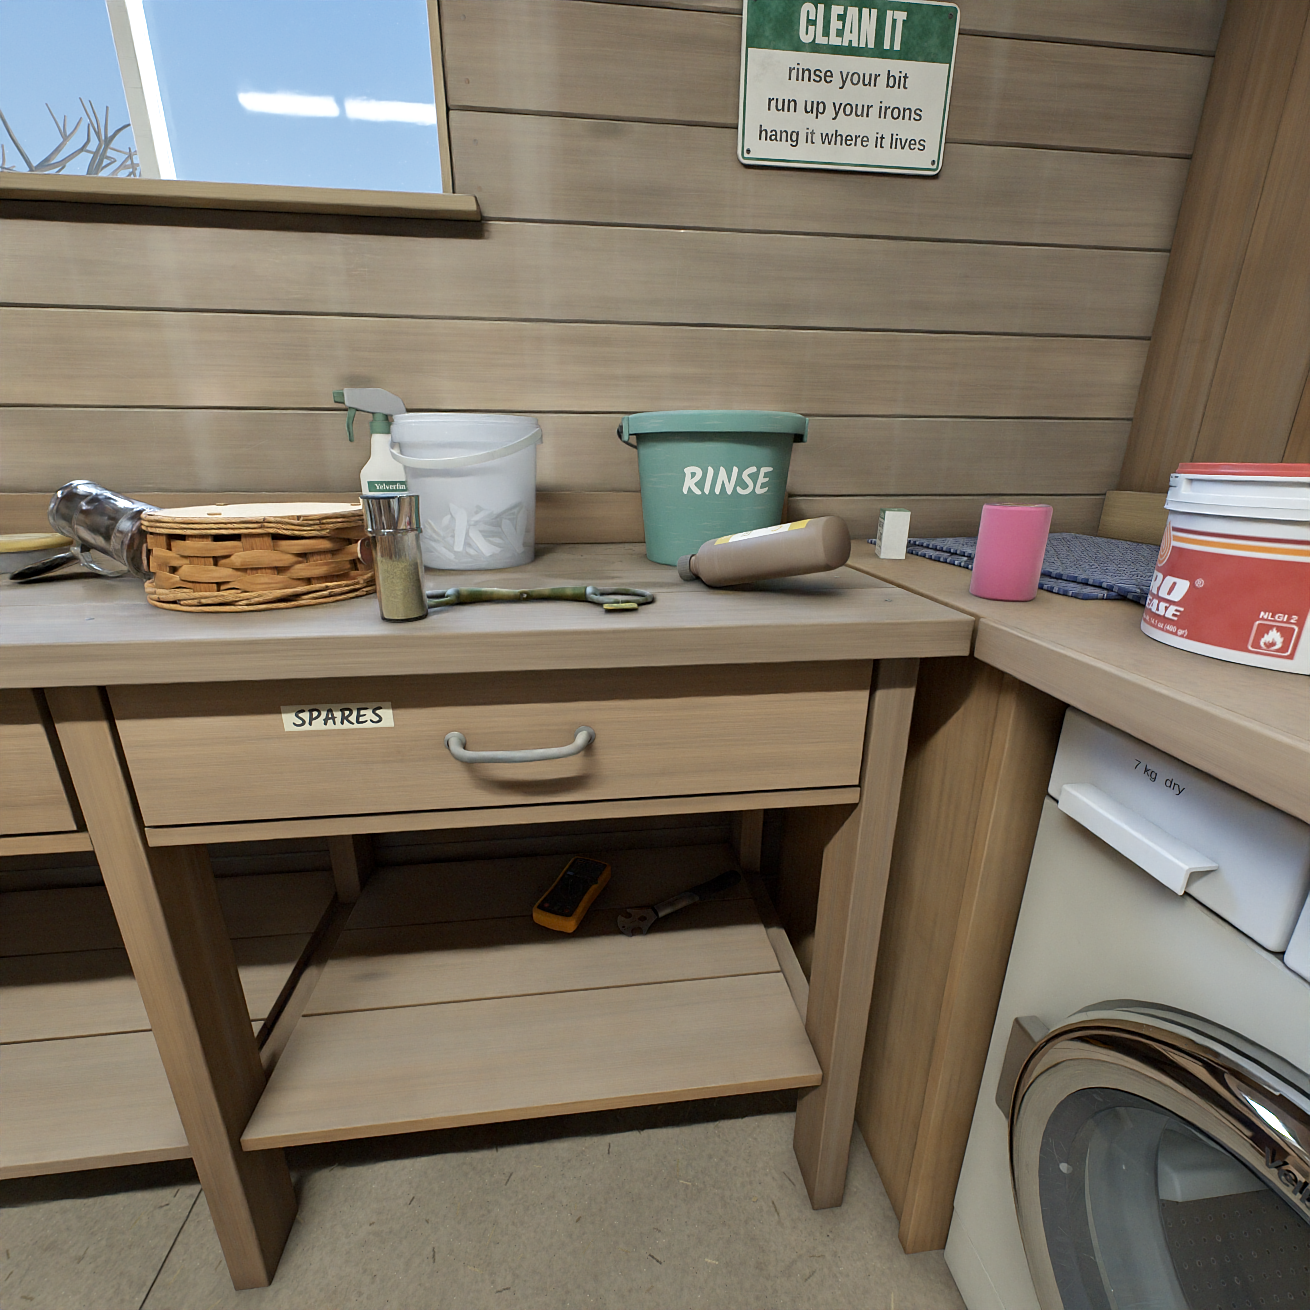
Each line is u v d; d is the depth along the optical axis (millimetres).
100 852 603
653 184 971
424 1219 887
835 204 1009
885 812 699
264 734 587
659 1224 882
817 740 660
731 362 1062
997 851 652
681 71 931
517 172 945
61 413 969
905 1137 858
